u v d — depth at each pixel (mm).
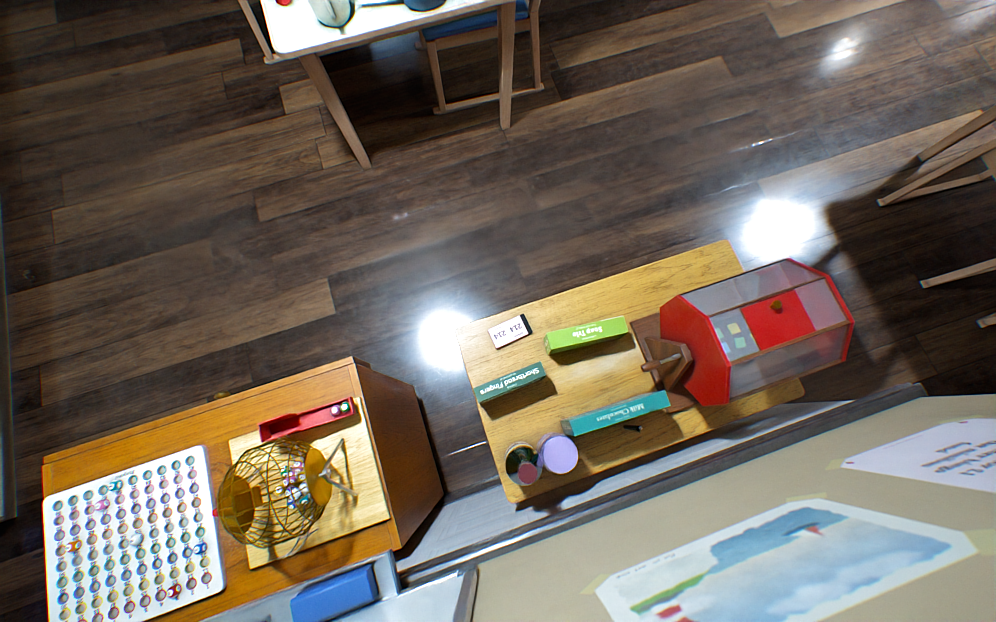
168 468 926
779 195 2012
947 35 2249
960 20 2273
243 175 2014
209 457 945
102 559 882
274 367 1790
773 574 399
